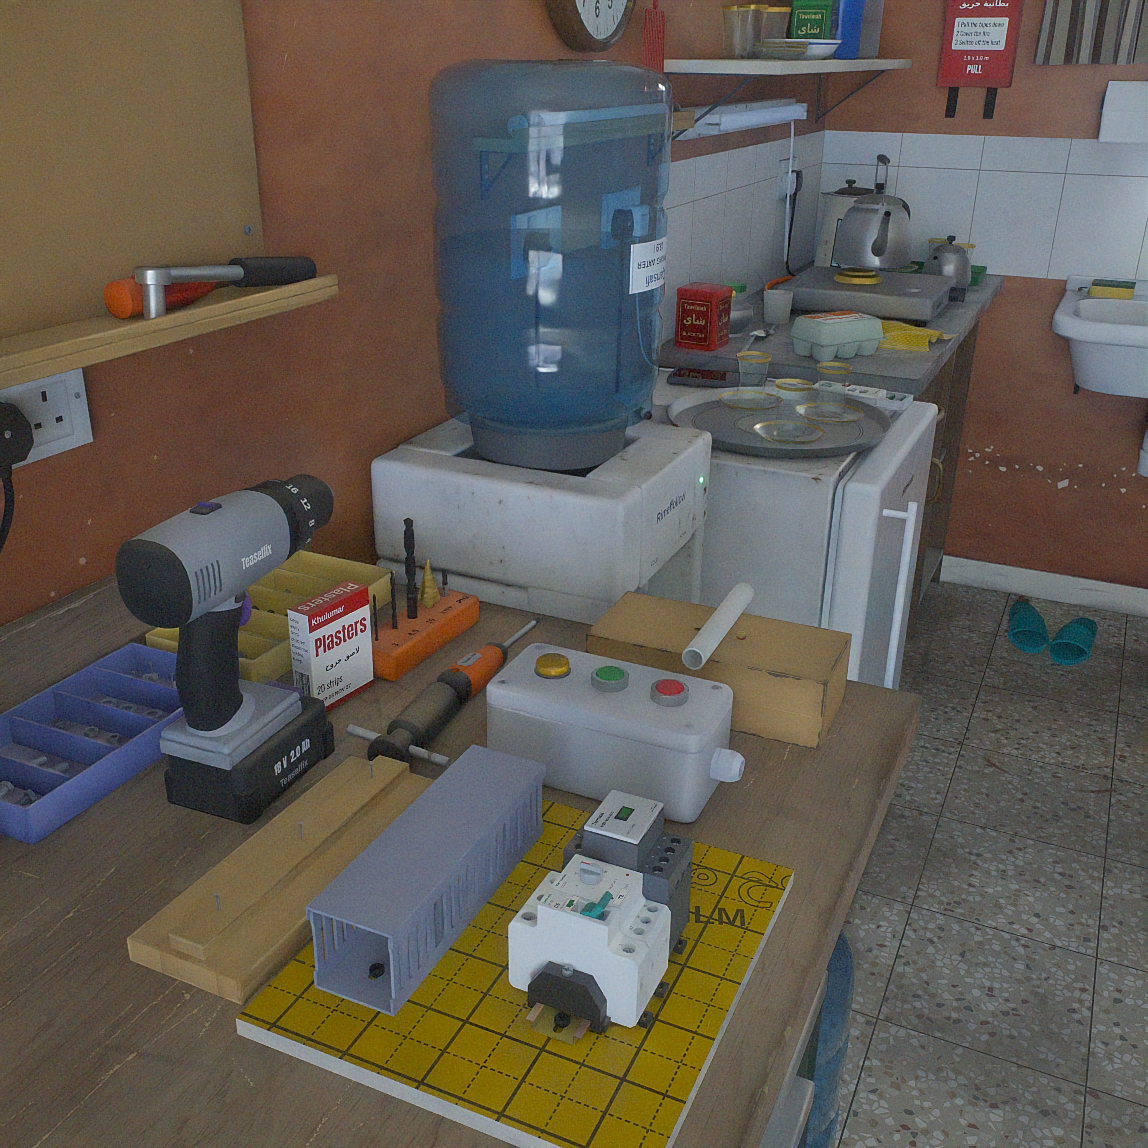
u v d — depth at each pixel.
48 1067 0.690
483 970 0.748
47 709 1.026
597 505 1.315
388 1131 0.652
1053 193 2.978
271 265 1.110
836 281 2.627
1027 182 2.993
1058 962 2.008
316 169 1.275
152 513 1.144
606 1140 0.634
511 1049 0.690
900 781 2.494
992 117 2.952
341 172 1.315
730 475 1.697
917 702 1.091
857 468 1.696
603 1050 0.690
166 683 1.095
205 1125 0.655
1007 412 3.212
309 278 1.165
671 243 2.267
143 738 0.961
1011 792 2.465
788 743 1.020
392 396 1.488
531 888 0.821
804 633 1.069
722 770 0.916
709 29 2.255
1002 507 3.308
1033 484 3.252
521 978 0.725
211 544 0.823
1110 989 1.953
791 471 1.660
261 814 0.912
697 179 2.332
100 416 1.064
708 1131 0.655
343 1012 0.714
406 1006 0.719
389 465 1.416
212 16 1.081
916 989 1.942
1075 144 2.921
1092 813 2.403
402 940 0.703
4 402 0.959
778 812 0.929
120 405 1.083
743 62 2.027
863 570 1.666
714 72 2.052
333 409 1.380
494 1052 0.688
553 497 1.335
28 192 0.938
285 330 1.275
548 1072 0.675
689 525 1.533
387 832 0.776
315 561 1.308
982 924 2.090
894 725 1.053
